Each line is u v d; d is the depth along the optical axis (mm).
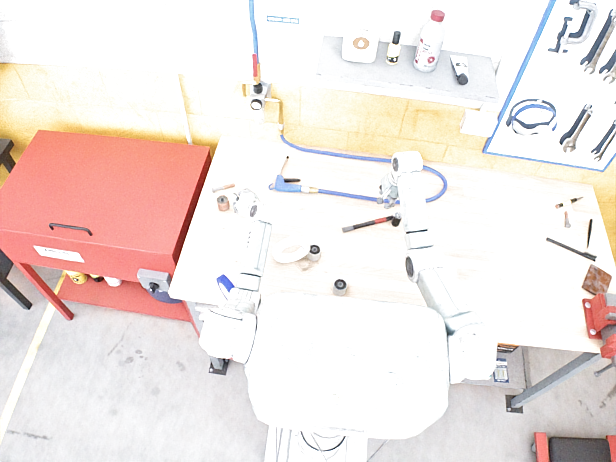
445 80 1353
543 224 1701
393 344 926
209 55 1599
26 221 1650
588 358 1580
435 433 2097
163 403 2144
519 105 1556
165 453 2012
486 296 1520
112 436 2042
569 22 1247
